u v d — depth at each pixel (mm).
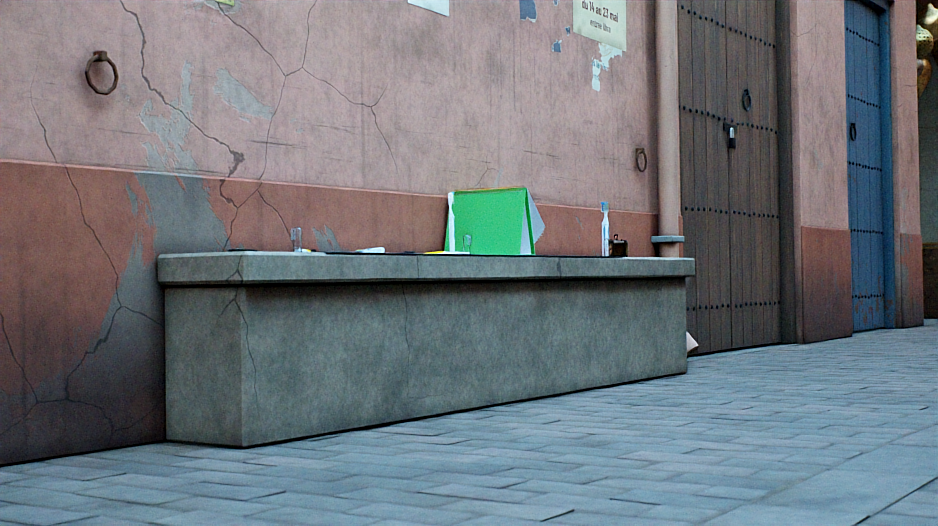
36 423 2502
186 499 2049
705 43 5616
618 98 4697
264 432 2683
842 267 6890
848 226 7326
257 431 2665
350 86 3372
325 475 2272
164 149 2815
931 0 9542
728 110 5826
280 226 3112
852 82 7453
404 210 3543
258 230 3046
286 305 2750
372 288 3005
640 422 3031
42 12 2550
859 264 7488
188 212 2856
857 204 7481
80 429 2591
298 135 3193
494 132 3969
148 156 2776
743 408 3317
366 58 3433
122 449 2686
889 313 7908
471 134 3859
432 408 3200
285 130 3152
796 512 1846
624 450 2560
